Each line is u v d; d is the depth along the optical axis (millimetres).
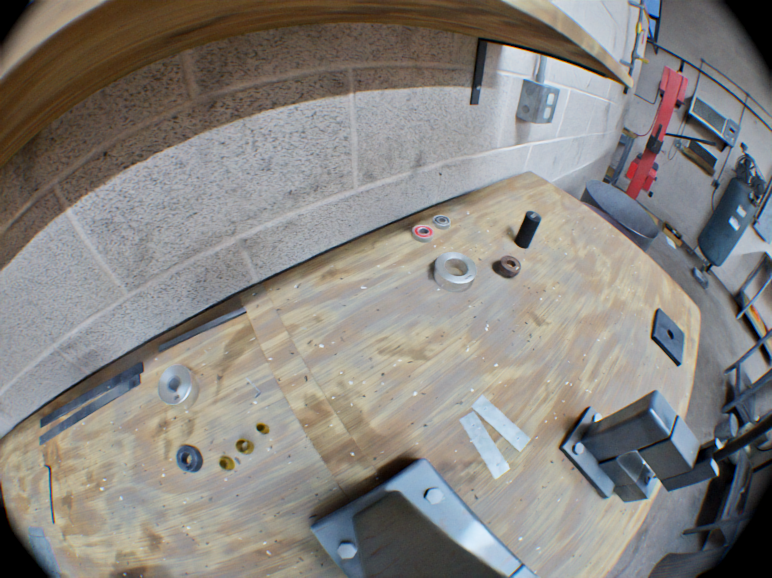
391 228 527
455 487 241
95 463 189
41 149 106
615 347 345
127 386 286
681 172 1824
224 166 290
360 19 211
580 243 520
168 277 327
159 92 180
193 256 339
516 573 135
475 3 84
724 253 1308
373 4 117
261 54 222
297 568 170
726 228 1203
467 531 178
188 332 359
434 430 289
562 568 141
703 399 849
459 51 352
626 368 317
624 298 414
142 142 202
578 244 517
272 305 405
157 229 277
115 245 243
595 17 415
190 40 121
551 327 379
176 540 160
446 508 198
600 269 466
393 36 285
